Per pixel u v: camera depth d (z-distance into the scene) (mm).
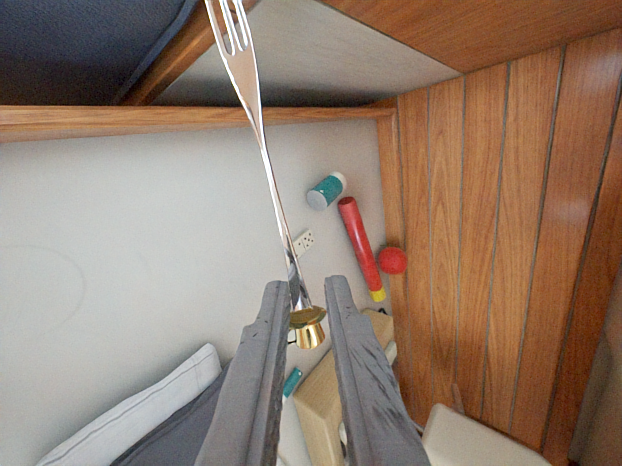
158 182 195
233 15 117
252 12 118
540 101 336
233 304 257
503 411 541
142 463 173
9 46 116
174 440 193
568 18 213
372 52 204
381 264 489
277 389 68
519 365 488
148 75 185
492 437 306
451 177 441
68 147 155
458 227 464
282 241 116
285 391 315
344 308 92
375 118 454
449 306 535
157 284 201
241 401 59
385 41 186
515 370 491
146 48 142
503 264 437
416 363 658
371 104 493
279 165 289
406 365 641
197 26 129
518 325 458
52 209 152
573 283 383
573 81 311
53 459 145
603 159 322
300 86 266
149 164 189
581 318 393
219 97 249
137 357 194
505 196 400
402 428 51
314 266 356
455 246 480
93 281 170
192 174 214
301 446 370
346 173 399
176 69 165
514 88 348
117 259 179
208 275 234
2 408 144
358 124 414
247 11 118
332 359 379
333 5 125
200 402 205
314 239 338
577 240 362
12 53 121
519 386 498
